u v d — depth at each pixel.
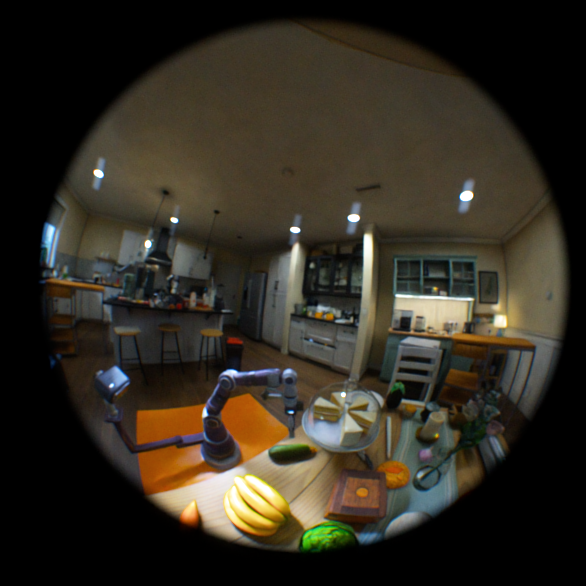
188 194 1.639
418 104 0.354
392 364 1.952
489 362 1.118
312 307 3.240
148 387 0.864
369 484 0.135
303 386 1.868
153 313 1.407
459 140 0.430
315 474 0.222
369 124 0.675
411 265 2.348
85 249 1.002
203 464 0.224
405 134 0.649
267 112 0.653
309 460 0.280
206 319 2.088
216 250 4.351
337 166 1.218
